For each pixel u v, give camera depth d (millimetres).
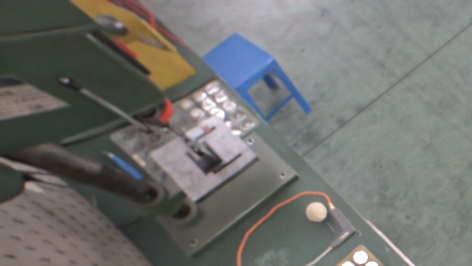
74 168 845
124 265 1031
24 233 928
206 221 1151
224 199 1178
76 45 697
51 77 709
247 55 1900
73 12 657
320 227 1176
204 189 1009
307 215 1151
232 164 1037
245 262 1137
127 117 779
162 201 1010
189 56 1437
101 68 726
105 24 836
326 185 1232
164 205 1021
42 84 711
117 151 1284
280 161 1227
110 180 899
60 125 755
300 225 1180
